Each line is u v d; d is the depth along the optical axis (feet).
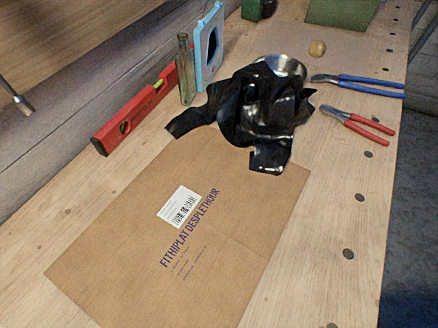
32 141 1.395
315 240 1.334
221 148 1.711
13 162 1.353
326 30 2.729
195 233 1.350
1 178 1.321
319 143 1.747
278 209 1.430
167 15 1.998
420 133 5.746
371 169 1.608
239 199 1.472
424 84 5.694
